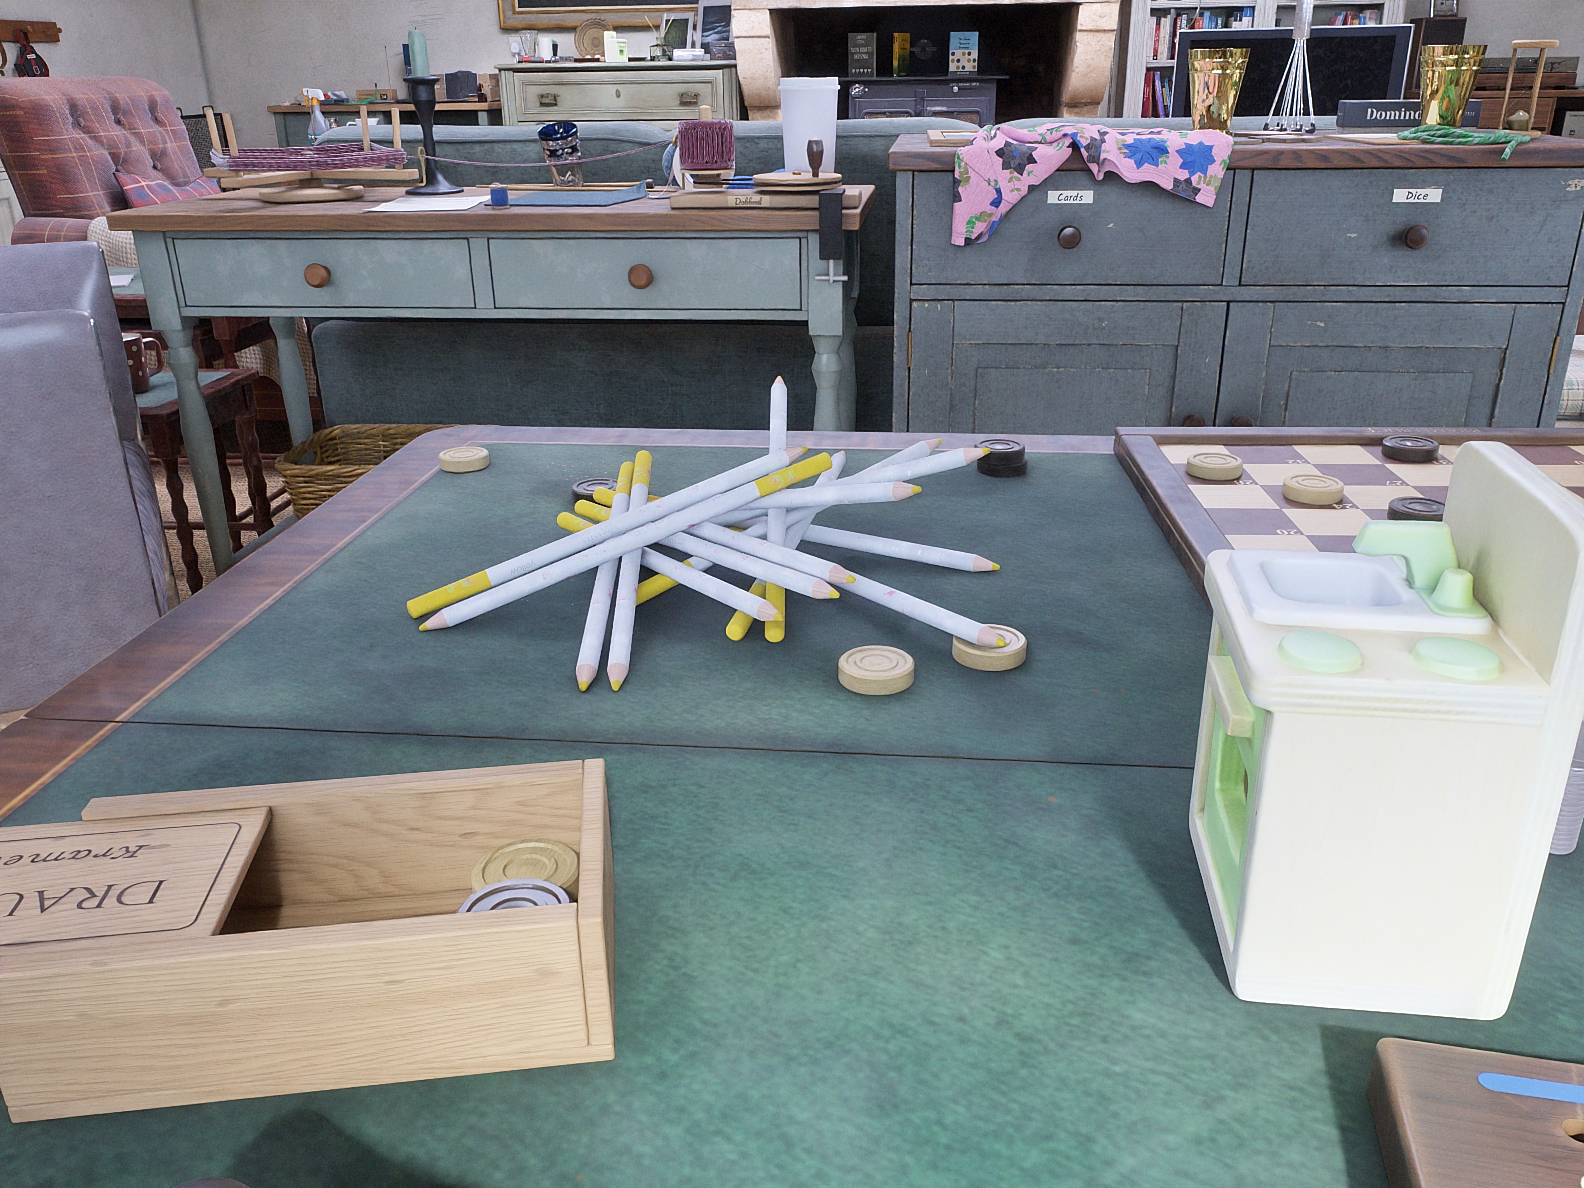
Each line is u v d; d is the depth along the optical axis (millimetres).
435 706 486
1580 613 277
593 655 508
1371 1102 292
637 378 2402
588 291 1868
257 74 6708
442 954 294
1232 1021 322
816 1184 277
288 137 6394
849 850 394
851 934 356
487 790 358
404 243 1871
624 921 363
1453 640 301
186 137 3617
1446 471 708
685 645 535
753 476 600
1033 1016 324
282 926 355
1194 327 1768
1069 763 442
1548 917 358
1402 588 329
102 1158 286
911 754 448
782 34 5821
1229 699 329
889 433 838
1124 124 2162
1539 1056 309
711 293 1849
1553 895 368
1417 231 1661
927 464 593
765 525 604
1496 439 755
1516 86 6078
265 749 457
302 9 6557
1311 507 654
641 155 2247
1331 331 1750
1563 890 370
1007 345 1813
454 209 1838
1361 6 6010
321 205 1943
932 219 1751
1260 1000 327
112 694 500
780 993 334
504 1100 300
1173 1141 286
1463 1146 262
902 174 1733
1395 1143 270
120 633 1436
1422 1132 265
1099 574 602
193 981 288
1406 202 1676
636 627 553
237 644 542
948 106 5789
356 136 2306
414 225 1835
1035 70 6275
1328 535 616
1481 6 5966
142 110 3438
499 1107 298
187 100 6584
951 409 1858
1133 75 5936
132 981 286
